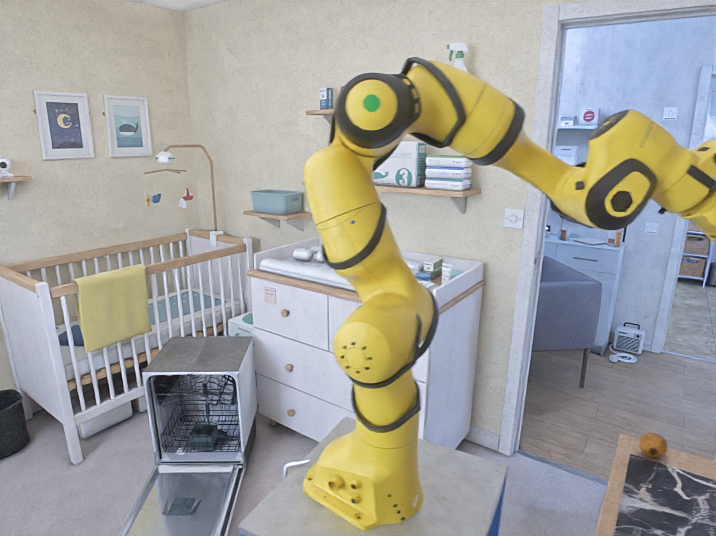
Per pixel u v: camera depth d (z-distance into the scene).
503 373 2.235
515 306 2.112
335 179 0.675
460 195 1.933
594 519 1.893
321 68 2.456
